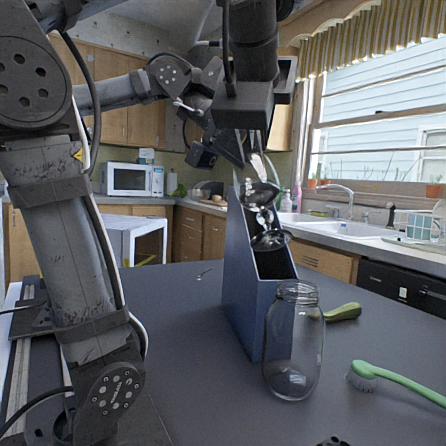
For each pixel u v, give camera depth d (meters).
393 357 0.636
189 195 2.716
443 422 0.465
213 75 0.620
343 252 1.305
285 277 0.638
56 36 2.389
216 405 0.471
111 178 2.639
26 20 0.206
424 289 0.999
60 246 0.252
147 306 0.806
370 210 1.832
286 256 0.637
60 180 0.239
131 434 0.377
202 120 0.622
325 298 0.942
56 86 0.221
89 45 2.510
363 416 0.467
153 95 0.622
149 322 0.720
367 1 1.509
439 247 1.198
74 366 0.273
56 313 0.266
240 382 0.527
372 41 1.742
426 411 0.486
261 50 0.358
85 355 0.272
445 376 0.582
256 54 0.361
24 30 0.206
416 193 1.688
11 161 0.223
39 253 0.249
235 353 0.614
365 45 1.742
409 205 1.643
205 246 2.351
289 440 0.415
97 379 0.275
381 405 0.493
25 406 0.332
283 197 2.485
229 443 0.405
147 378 0.523
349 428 0.442
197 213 2.463
